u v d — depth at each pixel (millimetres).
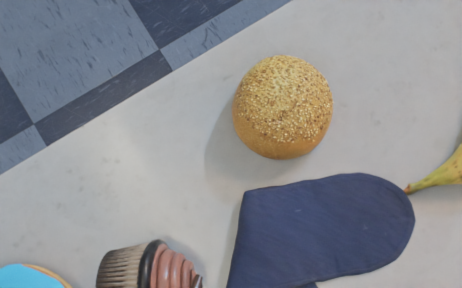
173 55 1249
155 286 371
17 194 434
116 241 431
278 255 415
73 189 435
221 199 435
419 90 445
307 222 427
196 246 431
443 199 437
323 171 438
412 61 447
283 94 407
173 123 441
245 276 412
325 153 439
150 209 434
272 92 407
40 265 429
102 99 1238
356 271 428
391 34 450
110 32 1253
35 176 436
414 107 444
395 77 446
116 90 1240
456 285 430
